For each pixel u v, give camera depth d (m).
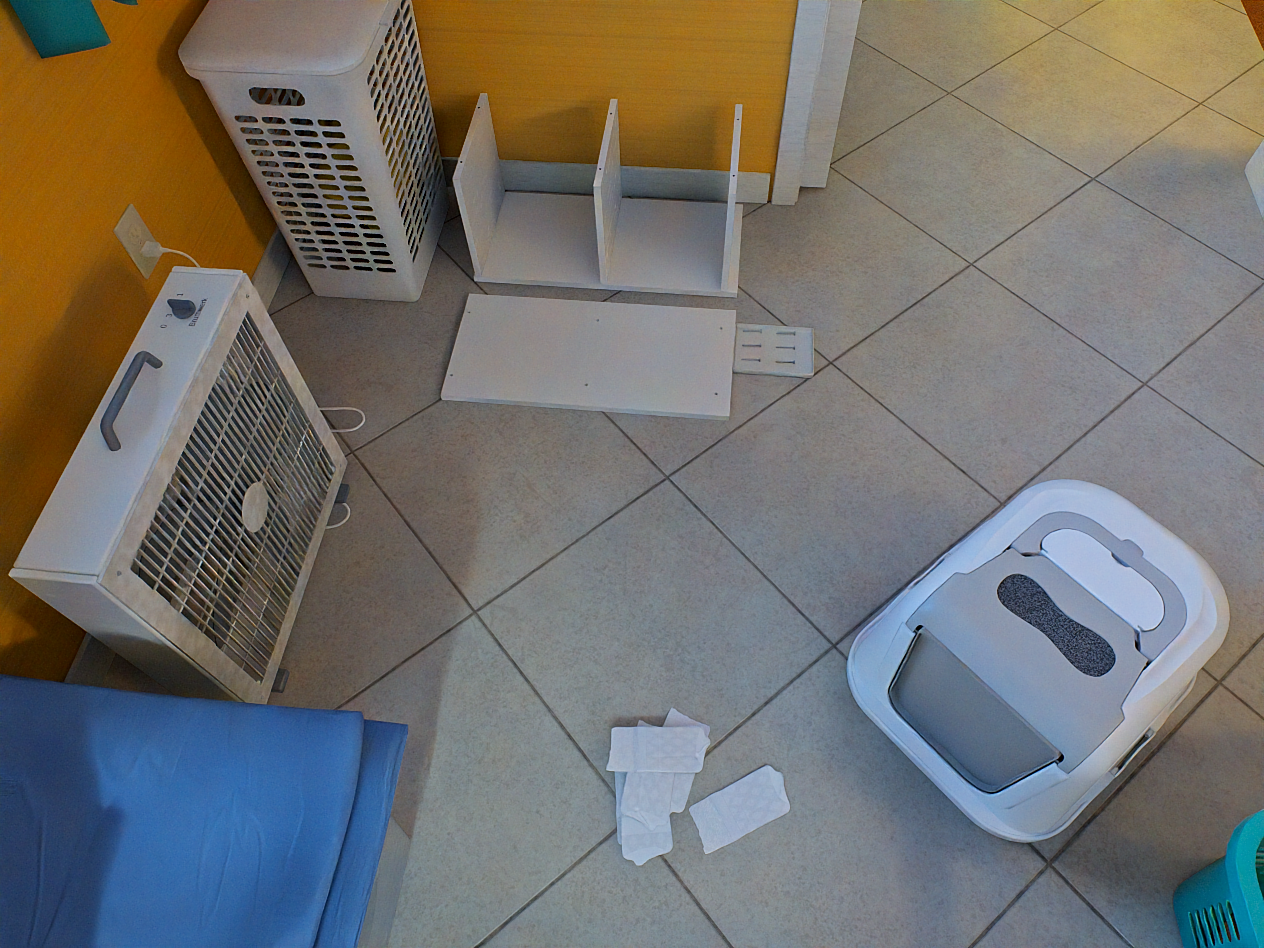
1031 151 2.225
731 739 1.461
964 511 1.678
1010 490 1.700
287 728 1.058
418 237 1.956
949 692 1.231
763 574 1.620
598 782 1.431
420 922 1.329
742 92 1.920
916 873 1.345
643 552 1.652
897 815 1.391
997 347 1.890
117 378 1.216
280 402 1.461
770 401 1.831
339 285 1.985
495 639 1.568
